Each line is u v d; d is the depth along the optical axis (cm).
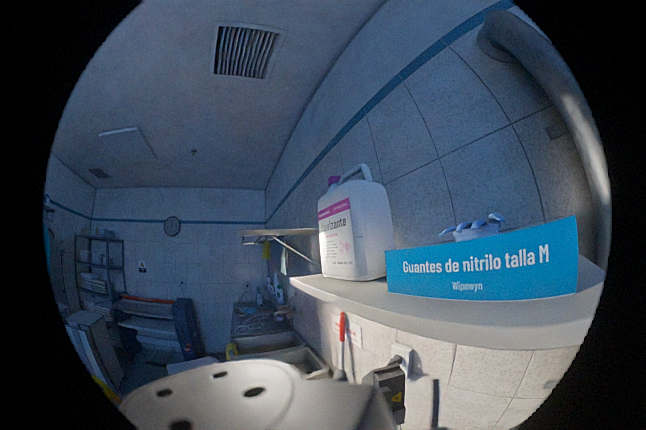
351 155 65.1
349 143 66.2
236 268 225.4
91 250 83.8
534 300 5.4
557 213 9.9
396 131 44.6
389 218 38.3
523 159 15.7
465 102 24.4
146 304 116.6
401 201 44.5
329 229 41.5
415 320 12.2
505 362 12.3
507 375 10.0
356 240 33.9
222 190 237.7
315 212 94.3
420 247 17.8
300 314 113.9
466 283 12.2
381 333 47.0
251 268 236.3
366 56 52.2
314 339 95.2
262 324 140.9
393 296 19.7
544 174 12.0
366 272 32.1
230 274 218.7
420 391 27.8
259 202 264.2
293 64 75.1
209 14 26.0
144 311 101.9
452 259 14.0
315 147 96.4
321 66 78.9
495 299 9.1
